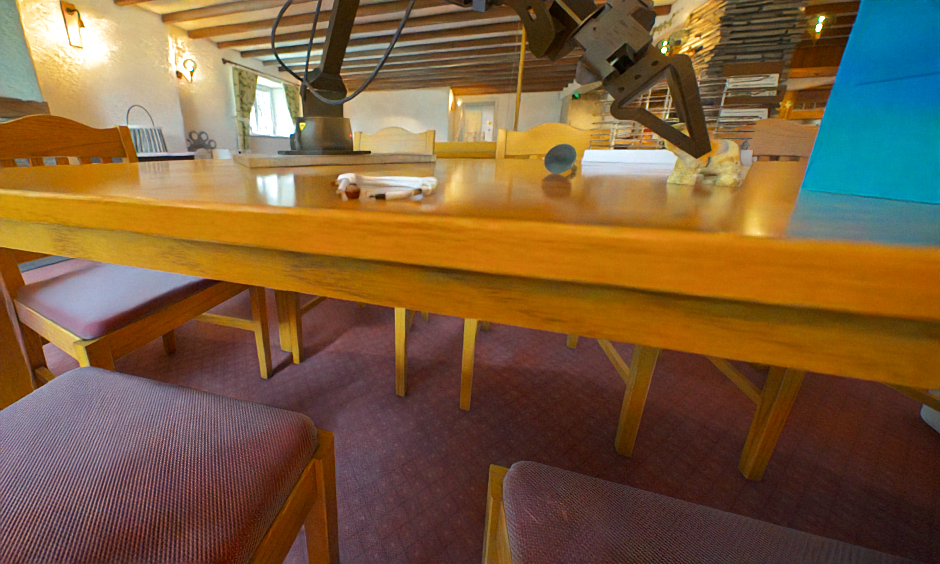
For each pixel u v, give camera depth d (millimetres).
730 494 680
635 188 228
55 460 300
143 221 187
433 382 1006
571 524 257
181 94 3697
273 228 160
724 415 880
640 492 287
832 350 132
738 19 2255
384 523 628
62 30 2522
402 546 592
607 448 783
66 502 264
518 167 476
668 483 702
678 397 944
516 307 168
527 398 940
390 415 882
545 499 277
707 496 676
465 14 3197
